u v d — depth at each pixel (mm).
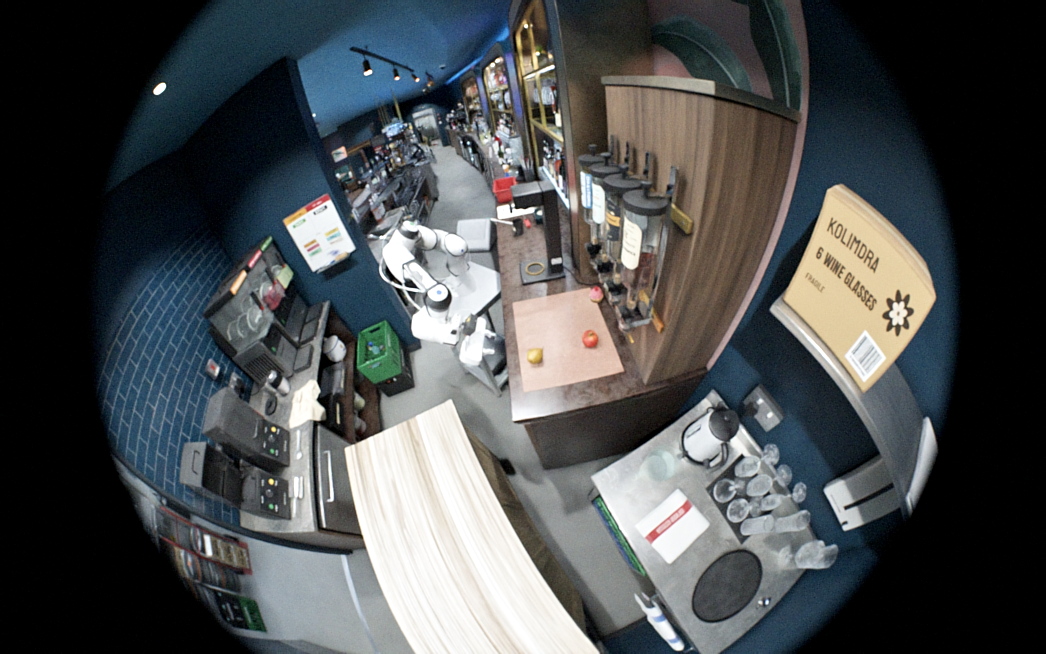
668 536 582
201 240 841
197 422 544
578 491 1479
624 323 720
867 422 141
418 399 2152
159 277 437
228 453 655
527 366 1058
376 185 3537
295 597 673
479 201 4928
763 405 584
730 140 326
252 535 505
